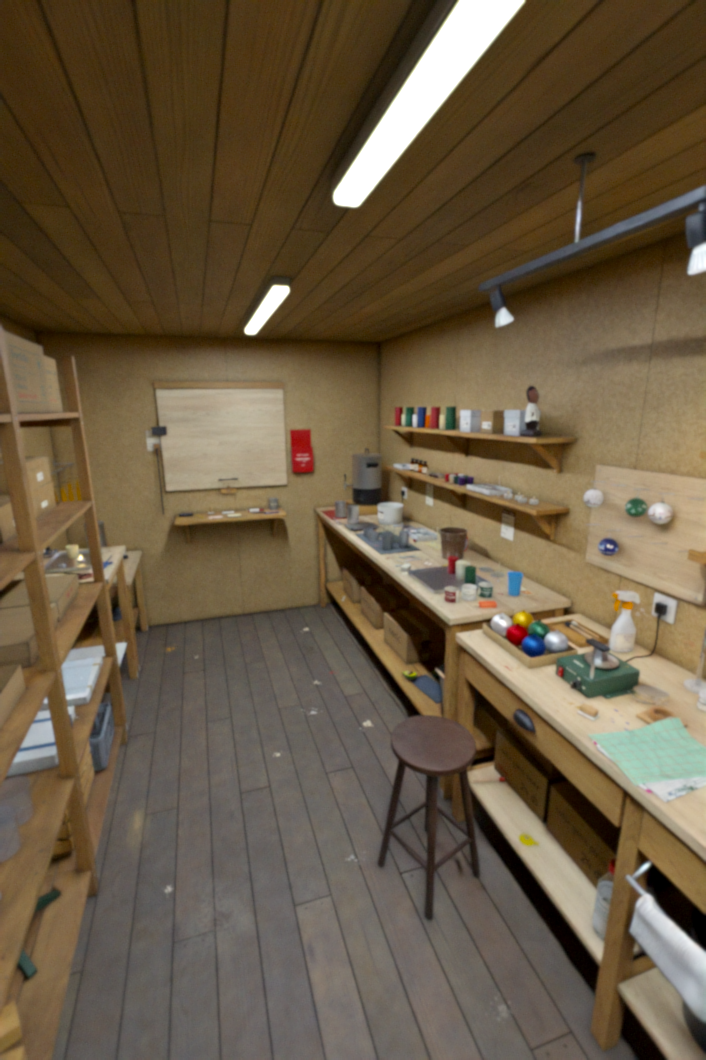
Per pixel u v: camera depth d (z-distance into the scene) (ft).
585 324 6.371
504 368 8.089
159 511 12.526
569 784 5.618
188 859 6.348
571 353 6.646
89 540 7.591
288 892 5.900
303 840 6.607
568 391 6.757
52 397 6.493
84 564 8.841
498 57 2.472
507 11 1.939
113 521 12.254
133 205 4.217
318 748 8.393
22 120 2.968
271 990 4.908
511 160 3.510
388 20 2.229
